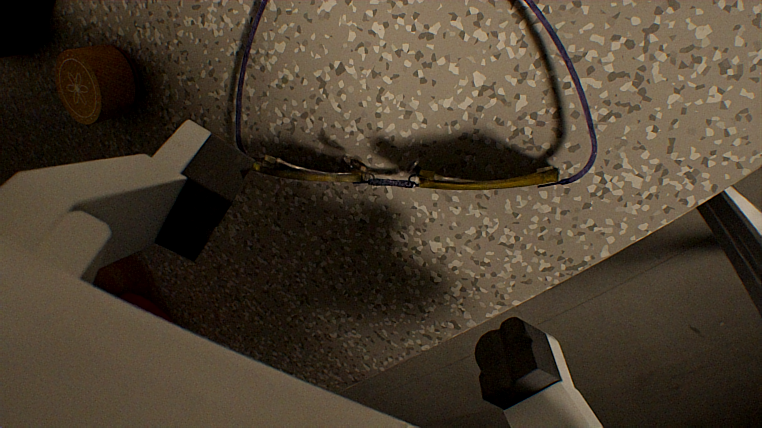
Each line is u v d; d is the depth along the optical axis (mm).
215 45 169
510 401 102
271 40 158
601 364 1176
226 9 160
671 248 964
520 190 145
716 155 115
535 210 145
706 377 1056
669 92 114
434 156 152
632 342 1107
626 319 1087
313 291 207
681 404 1121
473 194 152
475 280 167
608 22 113
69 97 184
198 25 168
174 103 191
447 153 149
